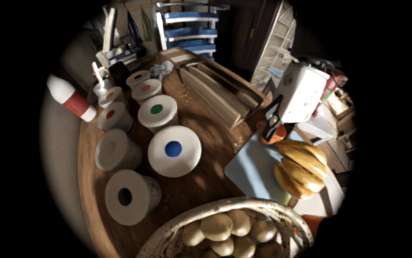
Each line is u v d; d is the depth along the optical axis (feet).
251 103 0.805
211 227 0.334
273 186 0.614
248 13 1.966
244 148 0.777
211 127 0.881
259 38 2.431
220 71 1.062
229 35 3.239
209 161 0.736
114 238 0.401
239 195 0.608
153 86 0.804
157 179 0.664
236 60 3.894
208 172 0.696
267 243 0.329
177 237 0.438
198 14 1.884
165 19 1.773
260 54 2.884
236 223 0.375
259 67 3.668
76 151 0.723
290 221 0.297
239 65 3.943
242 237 0.368
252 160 0.726
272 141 0.667
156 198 0.509
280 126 0.670
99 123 0.607
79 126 0.902
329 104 5.662
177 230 0.432
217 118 0.929
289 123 0.590
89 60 1.537
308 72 0.259
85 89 1.239
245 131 0.863
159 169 0.465
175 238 0.429
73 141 0.724
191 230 0.377
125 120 0.715
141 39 5.842
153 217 0.528
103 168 0.445
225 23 2.918
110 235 0.406
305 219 0.320
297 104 0.370
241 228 0.352
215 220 0.361
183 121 0.911
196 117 0.933
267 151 0.759
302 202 0.511
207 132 0.856
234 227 0.364
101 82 0.940
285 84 0.395
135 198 0.391
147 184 0.471
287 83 0.392
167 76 1.316
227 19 2.706
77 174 0.614
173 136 0.561
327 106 5.381
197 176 0.682
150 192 0.453
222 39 3.665
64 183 0.424
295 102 0.364
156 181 0.646
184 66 1.448
